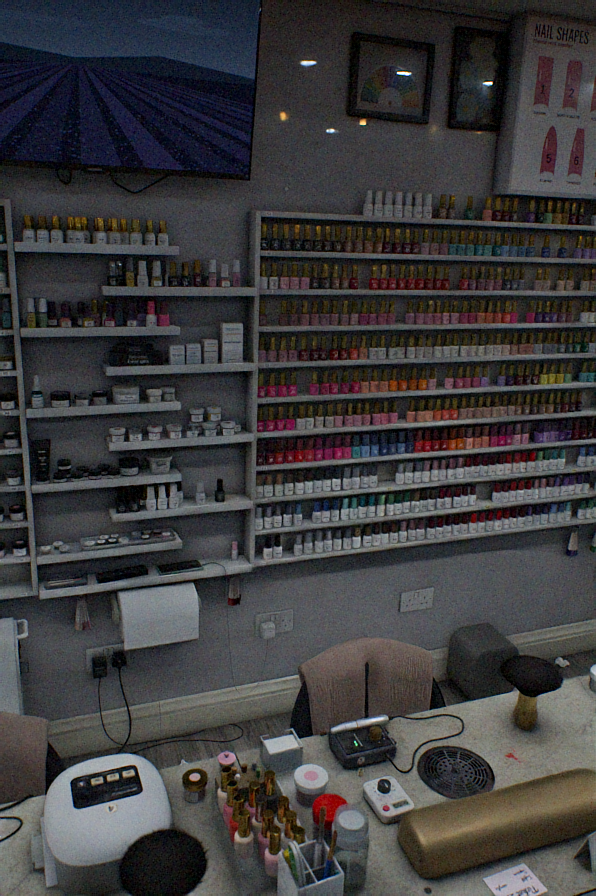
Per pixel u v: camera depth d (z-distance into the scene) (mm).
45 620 2409
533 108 2418
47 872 1171
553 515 2980
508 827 1235
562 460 2913
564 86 2436
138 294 2124
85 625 2418
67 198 2084
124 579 2384
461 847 1200
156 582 2396
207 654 2662
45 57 1848
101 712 2569
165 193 2173
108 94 1933
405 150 2398
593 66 2453
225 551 2572
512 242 2572
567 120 2475
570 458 3006
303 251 2313
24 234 1997
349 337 2508
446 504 2782
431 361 2566
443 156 2450
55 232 2020
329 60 2234
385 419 2575
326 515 2601
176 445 2291
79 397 2162
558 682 1512
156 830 1175
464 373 2712
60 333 2082
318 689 1730
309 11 2174
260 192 2270
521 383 2739
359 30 2240
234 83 2025
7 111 1874
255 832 1227
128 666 2562
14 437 2150
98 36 1867
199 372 2253
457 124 2416
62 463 2242
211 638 2649
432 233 2458
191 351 2255
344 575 2777
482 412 2715
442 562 2926
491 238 2595
